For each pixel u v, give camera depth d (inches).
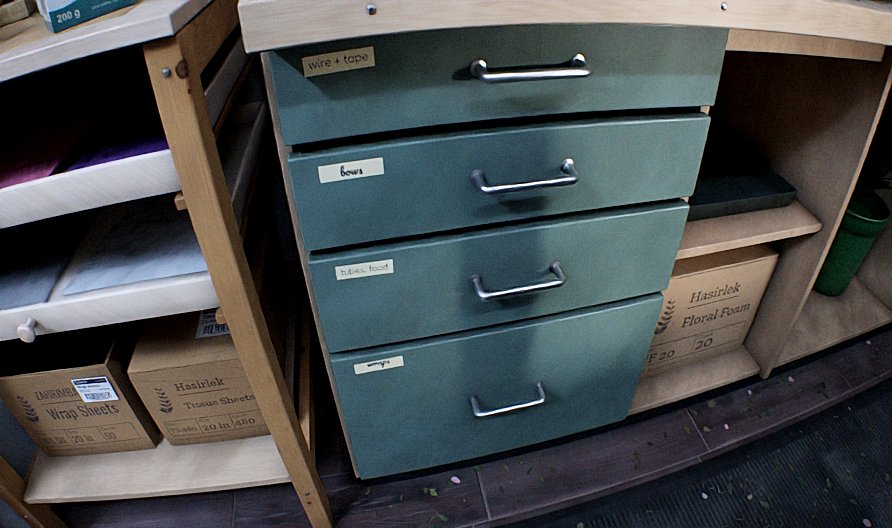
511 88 21.13
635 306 30.94
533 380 32.72
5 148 24.40
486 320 28.59
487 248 25.72
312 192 21.83
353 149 21.24
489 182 23.56
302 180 21.39
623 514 37.22
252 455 33.62
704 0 18.19
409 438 33.40
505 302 28.13
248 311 23.56
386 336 27.61
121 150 21.88
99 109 27.04
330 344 27.07
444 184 23.10
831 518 34.31
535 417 35.26
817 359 47.81
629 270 28.98
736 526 35.27
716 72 22.63
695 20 18.64
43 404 28.76
